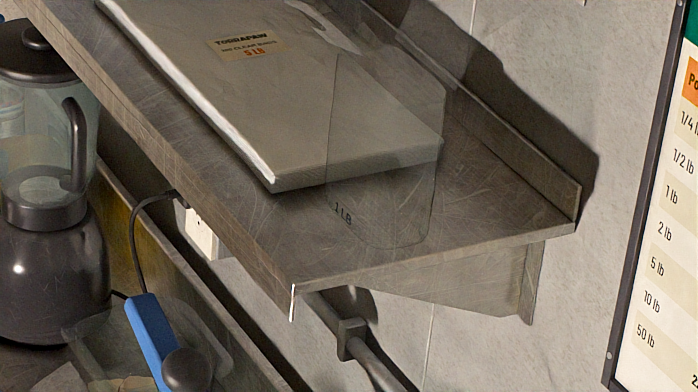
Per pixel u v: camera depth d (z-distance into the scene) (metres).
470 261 1.774
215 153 1.784
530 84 1.740
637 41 1.588
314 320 2.234
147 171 2.590
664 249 1.608
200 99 1.825
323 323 2.215
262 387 2.314
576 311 1.751
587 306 1.734
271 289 1.661
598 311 1.720
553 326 1.790
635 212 1.624
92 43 1.944
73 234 2.412
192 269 2.465
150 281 2.563
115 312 2.543
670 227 1.594
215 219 1.735
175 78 1.864
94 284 2.450
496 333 1.882
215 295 2.474
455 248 1.676
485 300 1.809
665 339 1.633
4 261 2.416
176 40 1.908
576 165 1.703
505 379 1.886
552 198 1.736
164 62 1.881
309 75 1.864
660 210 1.601
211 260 2.346
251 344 2.342
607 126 1.650
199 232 2.357
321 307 2.162
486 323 1.895
